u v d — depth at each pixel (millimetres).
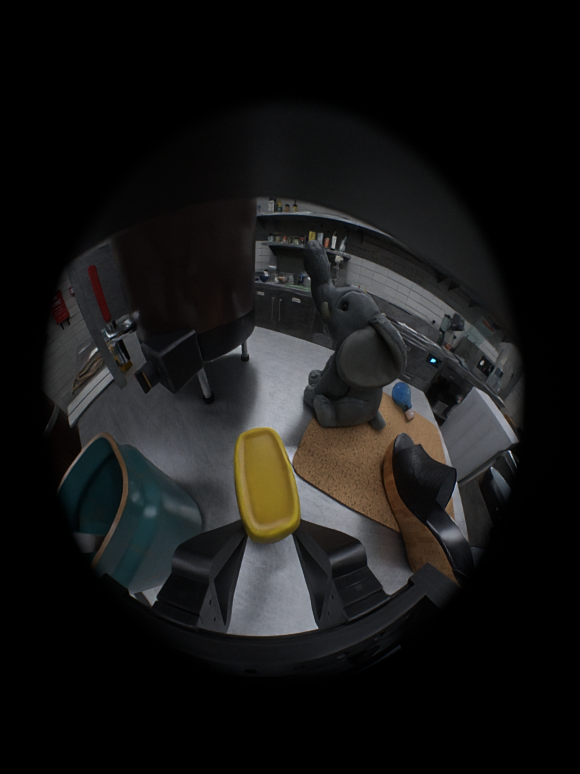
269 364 407
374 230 980
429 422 307
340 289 191
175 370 155
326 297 200
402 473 159
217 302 181
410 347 1166
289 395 334
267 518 66
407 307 1432
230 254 159
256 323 1809
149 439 209
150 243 89
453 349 1271
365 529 158
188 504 130
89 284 107
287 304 1517
